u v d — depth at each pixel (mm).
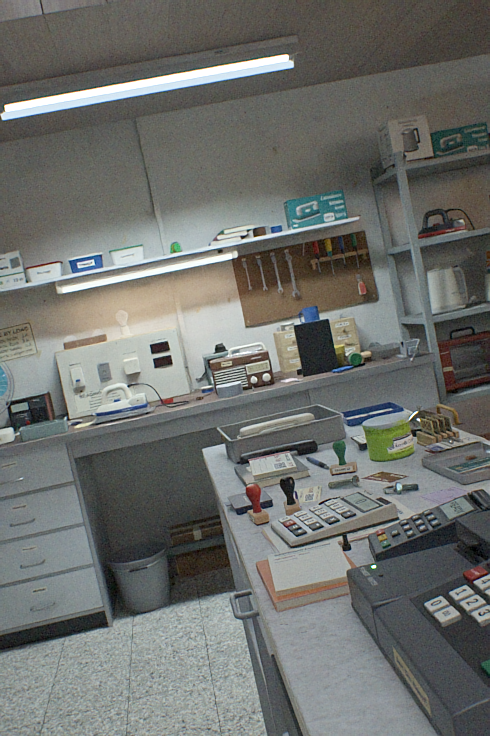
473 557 891
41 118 3712
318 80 4081
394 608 815
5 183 4022
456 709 616
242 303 4185
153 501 4222
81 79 3161
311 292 4222
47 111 3300
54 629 3589
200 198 4136
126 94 3323
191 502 4245
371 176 4189
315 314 4108
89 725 2731
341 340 4094
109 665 3179
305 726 726
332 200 4027
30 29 2608
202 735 2522
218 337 4198
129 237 4110
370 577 902
